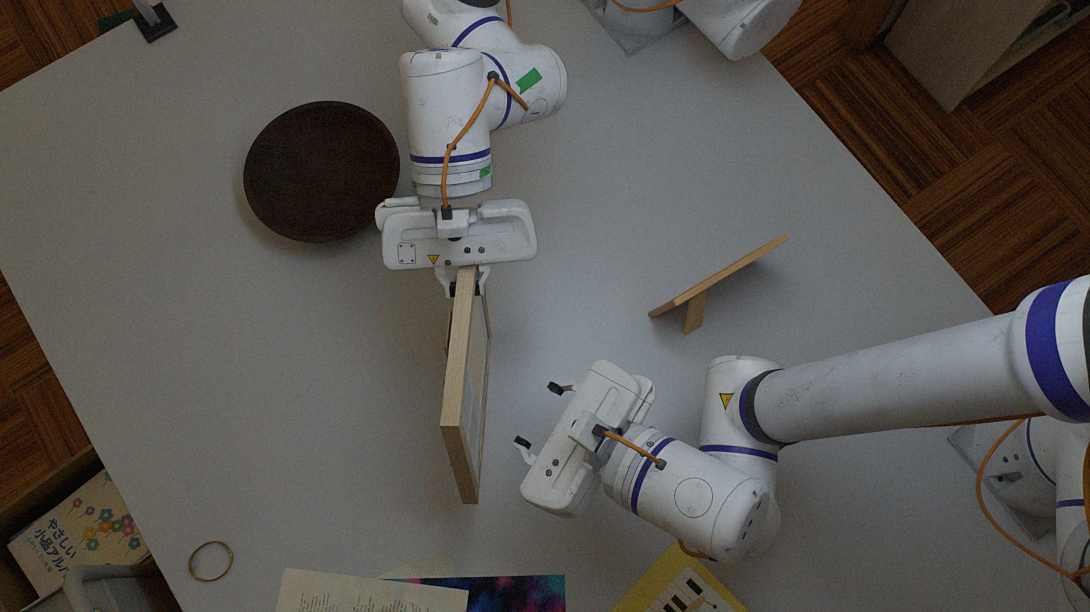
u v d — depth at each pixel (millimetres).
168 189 1389
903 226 1381
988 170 2371
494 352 1311
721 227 1378
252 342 1312
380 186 1355
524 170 1405
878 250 1368
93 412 1277
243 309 1328
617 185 1398
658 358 1311
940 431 1281
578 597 1205
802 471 1261
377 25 1487
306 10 1496
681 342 1319
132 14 2494
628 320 1329
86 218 1373
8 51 2460
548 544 1226
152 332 1316
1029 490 1181
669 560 1213
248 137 1419
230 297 1334
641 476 919
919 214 2328
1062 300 608
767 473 1005
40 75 1452
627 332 1323
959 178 2363
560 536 1230
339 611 1194
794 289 1347
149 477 1249
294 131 1373
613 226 1376
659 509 907
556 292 1342
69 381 1291
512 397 1290
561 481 987
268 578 1208
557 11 1499
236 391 1289
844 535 1233
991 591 1211
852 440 1275
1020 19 2019
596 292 1342
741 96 1451
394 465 1258
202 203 1382
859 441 1275
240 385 1292
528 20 1493
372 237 1367
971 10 2134
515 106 1029
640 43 1463
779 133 1430
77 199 1383
